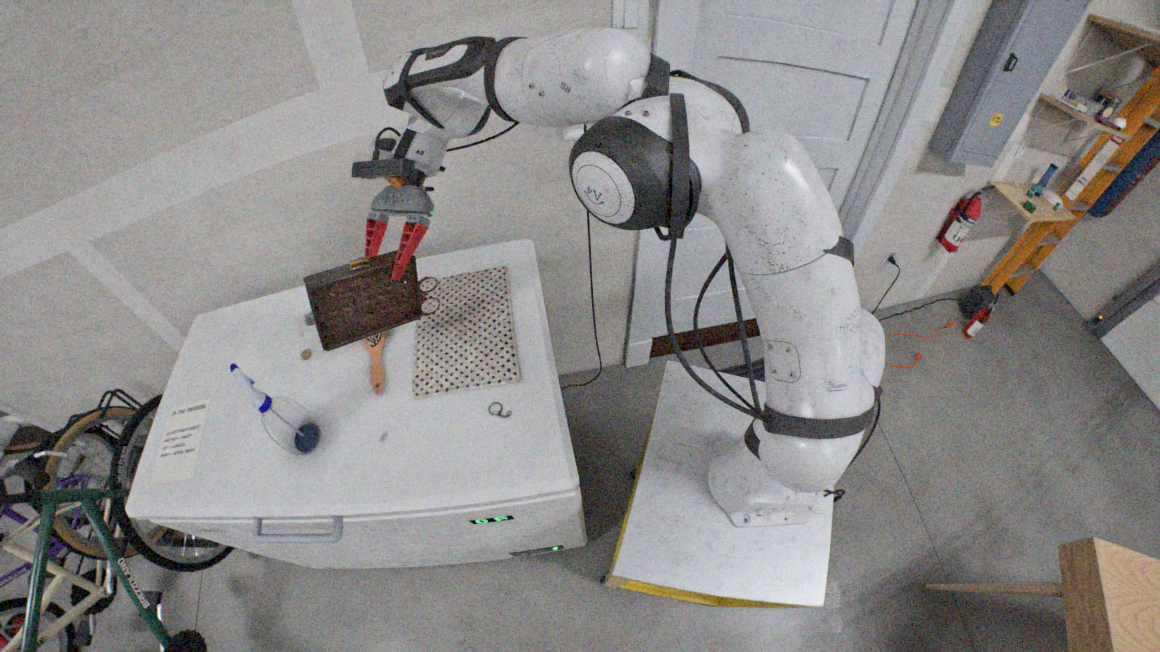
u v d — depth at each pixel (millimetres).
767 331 365
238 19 451
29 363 776
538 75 345
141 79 436
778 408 370
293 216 841
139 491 493
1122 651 342
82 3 297
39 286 612
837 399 334
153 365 1034
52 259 583
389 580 1153
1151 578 407
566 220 1101
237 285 929
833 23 811
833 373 332
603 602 1157
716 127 329
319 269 996
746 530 624
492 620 1102
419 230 585
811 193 282
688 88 339
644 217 321
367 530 673
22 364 765
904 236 1486
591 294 1238
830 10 779
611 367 1740
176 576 979
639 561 598
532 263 904
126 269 720
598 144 297
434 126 567
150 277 776
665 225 345
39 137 394
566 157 945
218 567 1049
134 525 667
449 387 699
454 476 603
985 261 1898
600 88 325
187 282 847
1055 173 1319
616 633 1088
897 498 1315
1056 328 1893
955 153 977
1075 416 1441
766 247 307
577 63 316
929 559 1131
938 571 1092
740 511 612
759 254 315
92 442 1272
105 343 868
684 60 771
